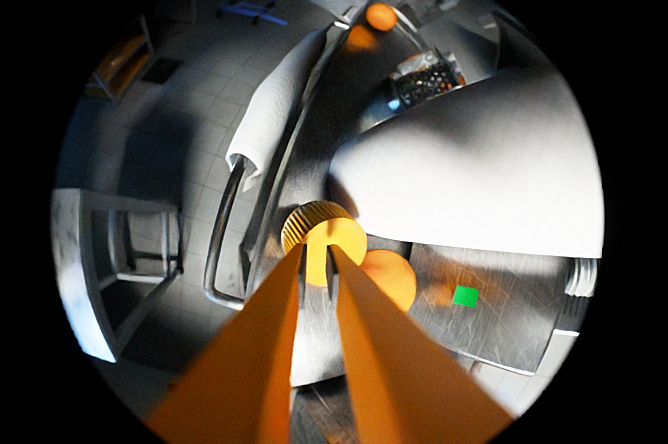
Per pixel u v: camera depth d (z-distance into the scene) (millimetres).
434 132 70
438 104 70
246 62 825
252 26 772
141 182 562
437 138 69
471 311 125
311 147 156
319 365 163
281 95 194
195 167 749
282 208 143
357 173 127
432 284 181
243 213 914
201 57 631
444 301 158
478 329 108
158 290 397
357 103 190
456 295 141
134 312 226
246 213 924
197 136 736
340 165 149
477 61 417
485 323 104
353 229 107
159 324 573
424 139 76
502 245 60
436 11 612
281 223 143
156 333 546
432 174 76
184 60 563
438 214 82
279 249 142
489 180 51
